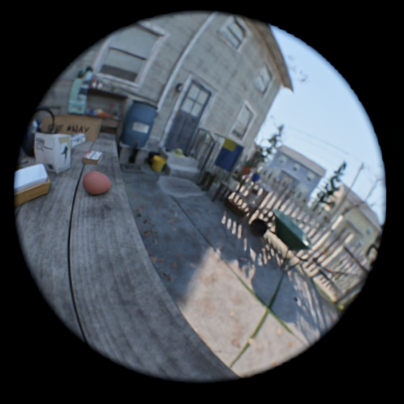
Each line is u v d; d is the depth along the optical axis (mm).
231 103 3267
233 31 1431
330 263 1232
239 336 559
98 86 1180
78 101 833
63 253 111
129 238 210
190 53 1660
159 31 978
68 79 751
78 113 921
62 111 1058
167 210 1609
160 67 1649
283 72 2914
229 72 2444
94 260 139
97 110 1389
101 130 1827
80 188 235
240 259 1365
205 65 2035
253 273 1226
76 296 80
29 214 97
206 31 1295
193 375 52
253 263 1383
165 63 1624
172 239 1236
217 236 1585
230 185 2179
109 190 289
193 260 1117
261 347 466
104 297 105
